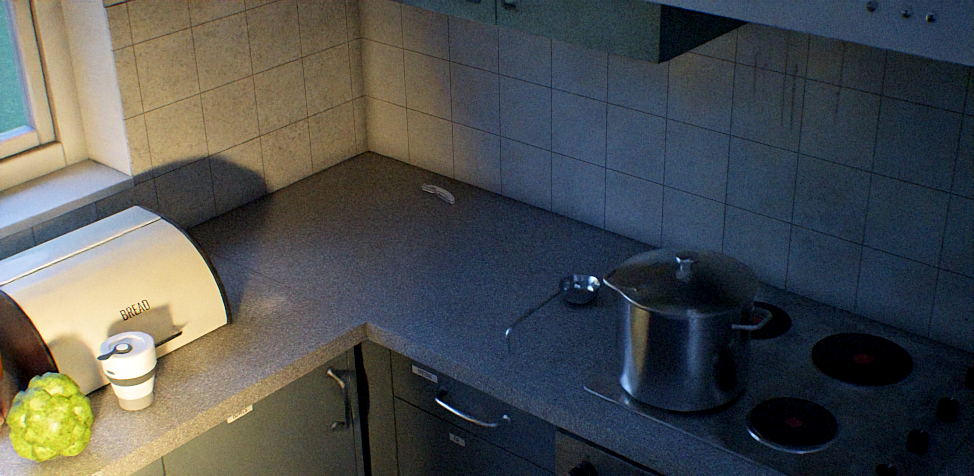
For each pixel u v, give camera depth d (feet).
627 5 7.131
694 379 7.043
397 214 9.625
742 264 7.306
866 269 7.981
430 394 8.274
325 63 10.072
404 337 8.032
